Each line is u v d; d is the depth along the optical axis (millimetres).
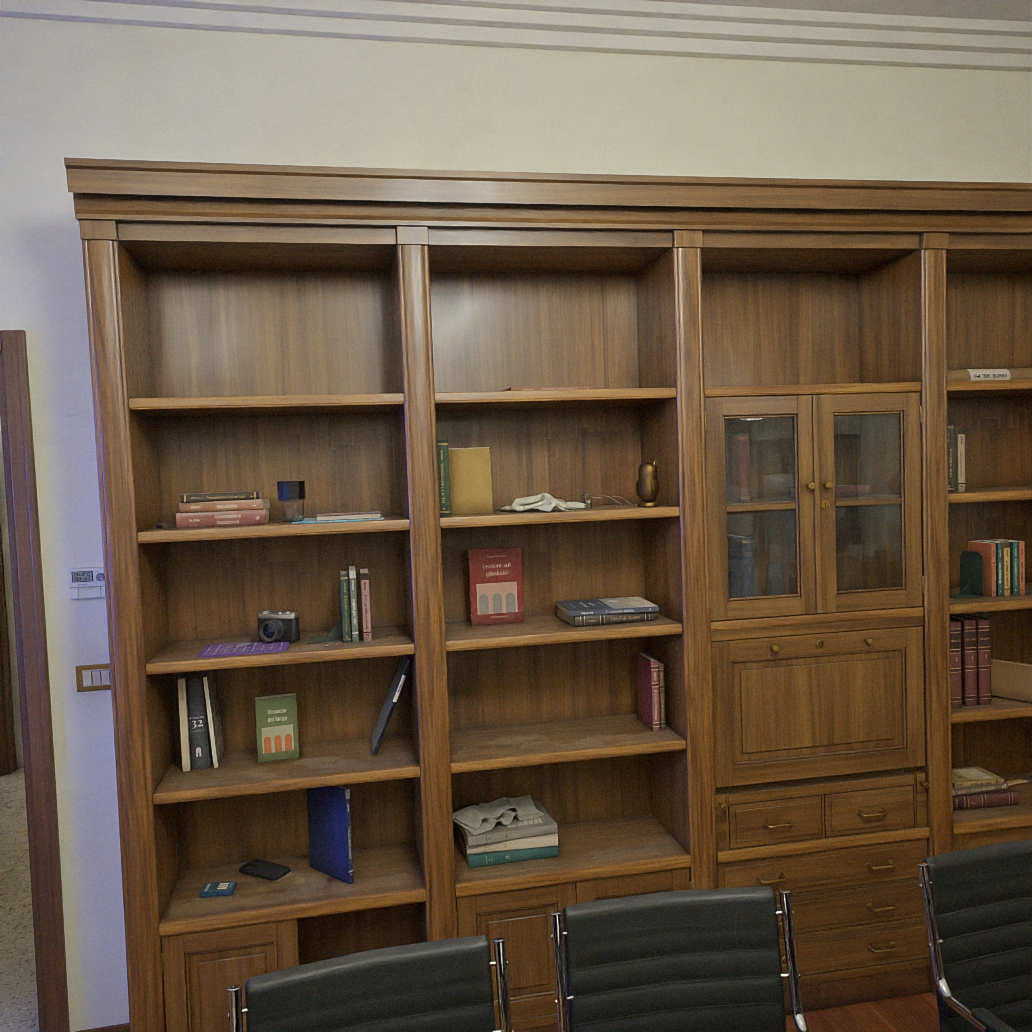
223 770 2570
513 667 2911
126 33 2617
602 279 2907
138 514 2380
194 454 2691
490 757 2590
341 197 2345
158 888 2419
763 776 2738
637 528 2970
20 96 2572
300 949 2822
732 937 1851
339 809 2601
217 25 2633
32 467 2604
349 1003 1649
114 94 2618
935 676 2820
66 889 2696
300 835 2805
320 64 2724
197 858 2749
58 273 2611
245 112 2689
